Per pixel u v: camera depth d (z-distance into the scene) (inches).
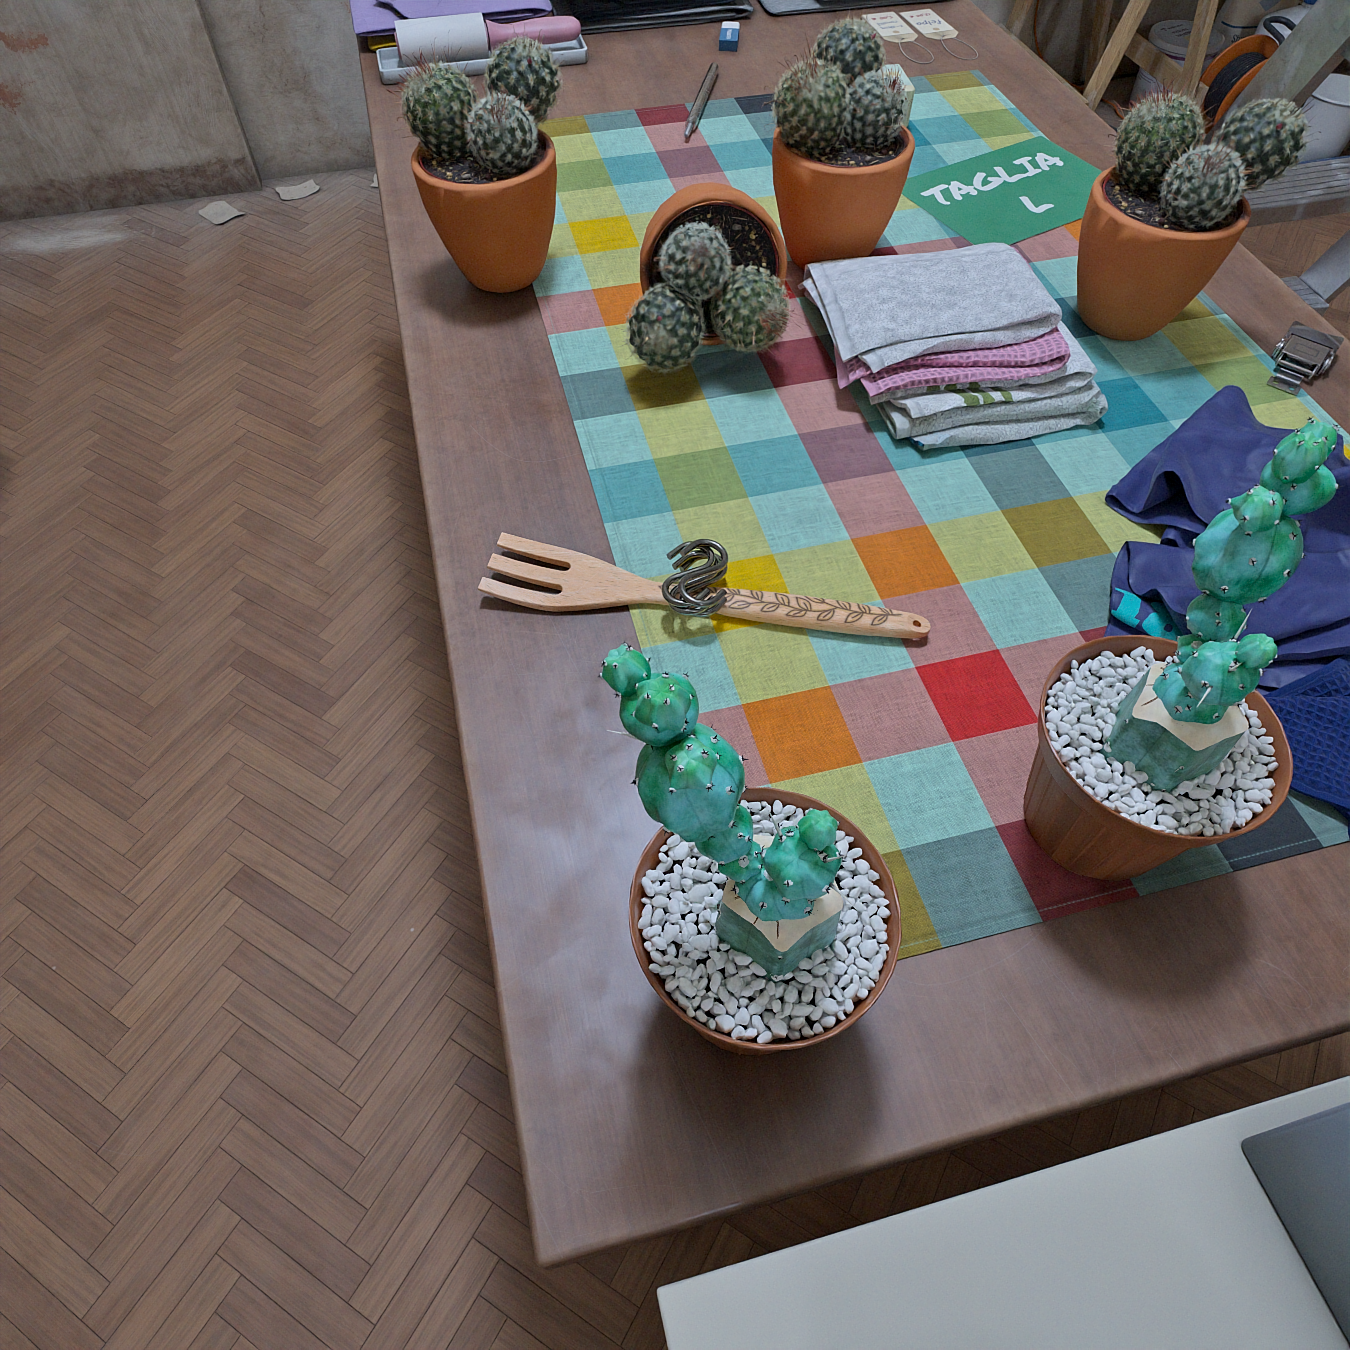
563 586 25.03
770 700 23.22
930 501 27.29
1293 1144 16.02
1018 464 28.22
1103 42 101.11
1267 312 32.84
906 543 26.32
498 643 24.28
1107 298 30.16
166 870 52.14
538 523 26.79
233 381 77.15
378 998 48.09
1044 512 27.04
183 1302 40.54
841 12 47.94
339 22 87.14
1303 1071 46.14
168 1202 42.75
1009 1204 16.90
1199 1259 16.42
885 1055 18.39
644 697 11.82
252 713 58.22
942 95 42.44
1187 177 27.25
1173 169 27.78
